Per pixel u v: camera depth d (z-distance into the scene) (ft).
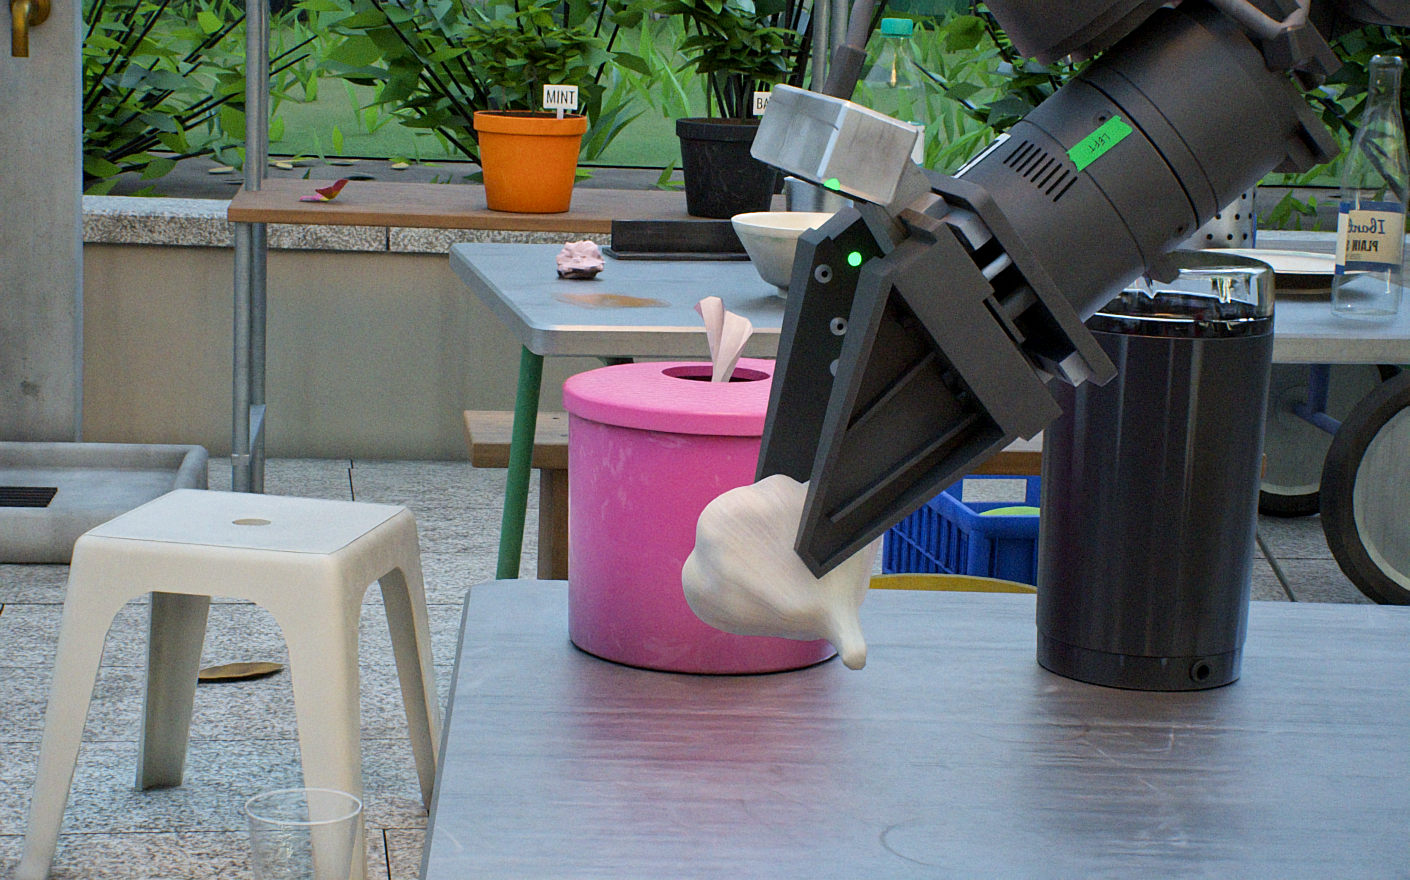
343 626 8.042
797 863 3.210
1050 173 2.883
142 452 13.672
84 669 8.152
